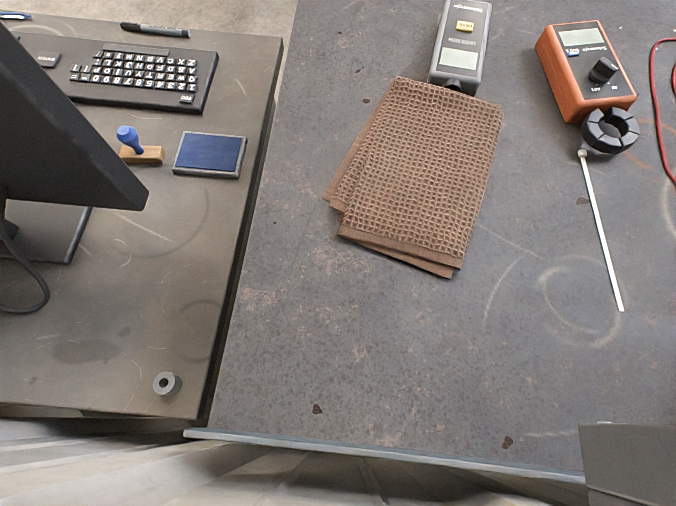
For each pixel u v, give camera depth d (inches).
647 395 15.59
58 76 28.70
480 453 14.75
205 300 23.00
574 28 21.37
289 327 16.51
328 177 19.39
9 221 23.43
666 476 5.79
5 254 23.49
